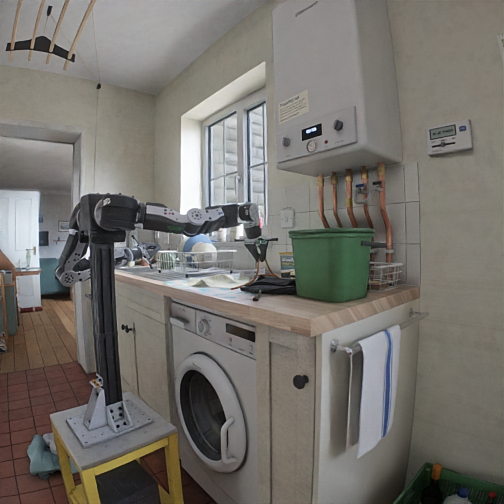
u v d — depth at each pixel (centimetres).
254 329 91.1
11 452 131.4
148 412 105.3
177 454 96.0
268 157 165.8
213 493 114.5
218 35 196.4
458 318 96.9
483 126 88.5
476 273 92.5
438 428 100.4
